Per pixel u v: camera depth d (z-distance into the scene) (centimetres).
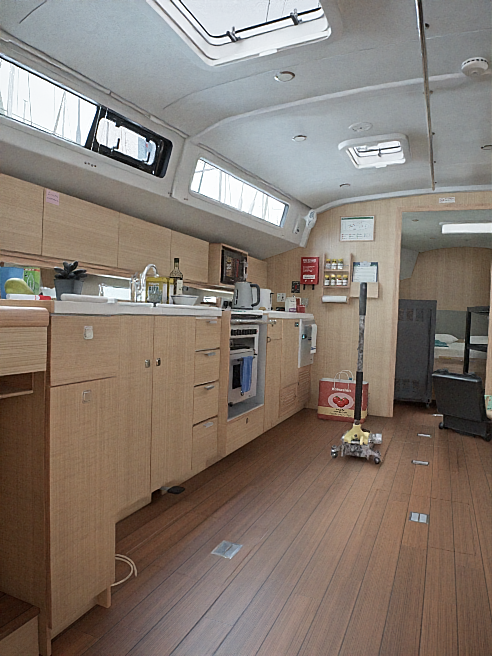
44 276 226.8
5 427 112.7
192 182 270.0
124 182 224.8
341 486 239.8
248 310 318.1
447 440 339.4
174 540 175.3
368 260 421.9
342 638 122.5
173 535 179.3
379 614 133.4
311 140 279.6
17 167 185.8
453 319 687.2
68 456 112.8
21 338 98.9
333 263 429.4
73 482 114.7
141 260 267.4
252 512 204.0
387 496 227.4
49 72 171.4
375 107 235.2
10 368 96.6
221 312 255.6
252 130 260.0
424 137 276.2
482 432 341.2
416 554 169.8
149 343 194.0
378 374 420.4
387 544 177.5
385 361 417.8
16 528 112.3
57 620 110.5
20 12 144.1
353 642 120.9
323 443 322.2
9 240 183.7
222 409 257.8
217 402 256.9
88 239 226.1
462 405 344.9
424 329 462.2
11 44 156.0
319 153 302.7
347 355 431.2
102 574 126.2
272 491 229.9
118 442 177.7
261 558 164.5
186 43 169.0
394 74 200.9
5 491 113.4
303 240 438.3
